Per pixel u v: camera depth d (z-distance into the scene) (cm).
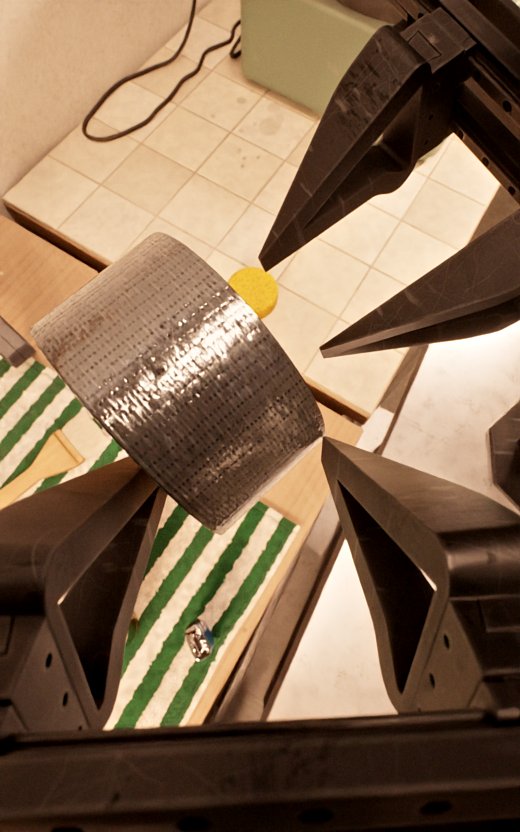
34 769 5.2
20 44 54.1
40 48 56.5
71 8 57.3
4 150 59.3
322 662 53.3
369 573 10.8
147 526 11.7
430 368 66.9
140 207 62.8
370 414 54.4
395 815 5.4
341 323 58.2
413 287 13.0
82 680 8.1
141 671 43.6
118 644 9.9
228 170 65.6
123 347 10.8
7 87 55.4
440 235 63.8
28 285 57.6
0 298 56.8
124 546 11.2
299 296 59.4
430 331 14.7
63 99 63.1
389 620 9.9
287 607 111.7
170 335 10.9
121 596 10.2
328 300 59.3
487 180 67.7
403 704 9.2
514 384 66.8
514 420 63.9
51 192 62.7
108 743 5.7
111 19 63.3
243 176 65.4
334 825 5.4
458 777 5.2
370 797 5.0
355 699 52.2
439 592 7.4
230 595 46.4
